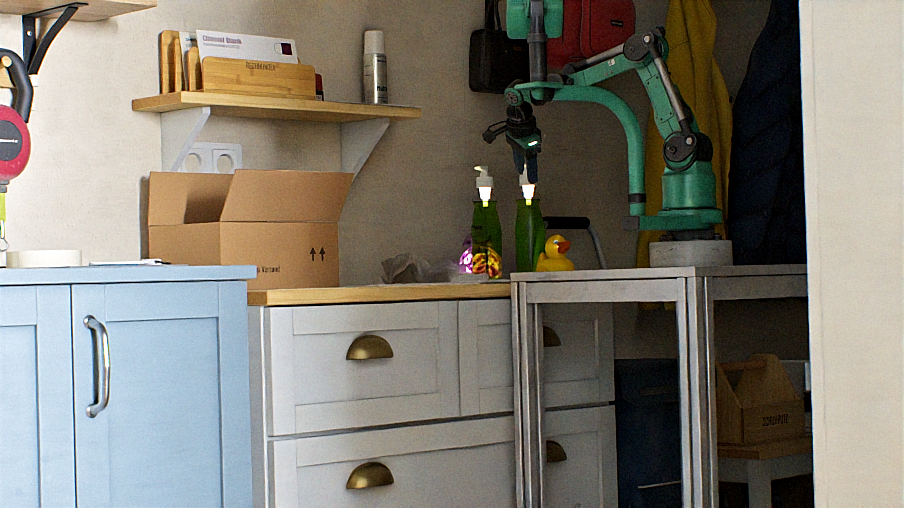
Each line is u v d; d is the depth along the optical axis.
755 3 4.352
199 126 3.009
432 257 3.534
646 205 3.832
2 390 2.401
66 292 2.468
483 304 3.071
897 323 1.684
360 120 3.328
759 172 3.966
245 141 3.207
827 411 1.741
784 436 3.886
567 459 3.226
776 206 4.085
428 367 2.983
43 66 2.913
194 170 3.124
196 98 2.948
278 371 2.742
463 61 3.615
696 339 2.709
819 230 1.747
